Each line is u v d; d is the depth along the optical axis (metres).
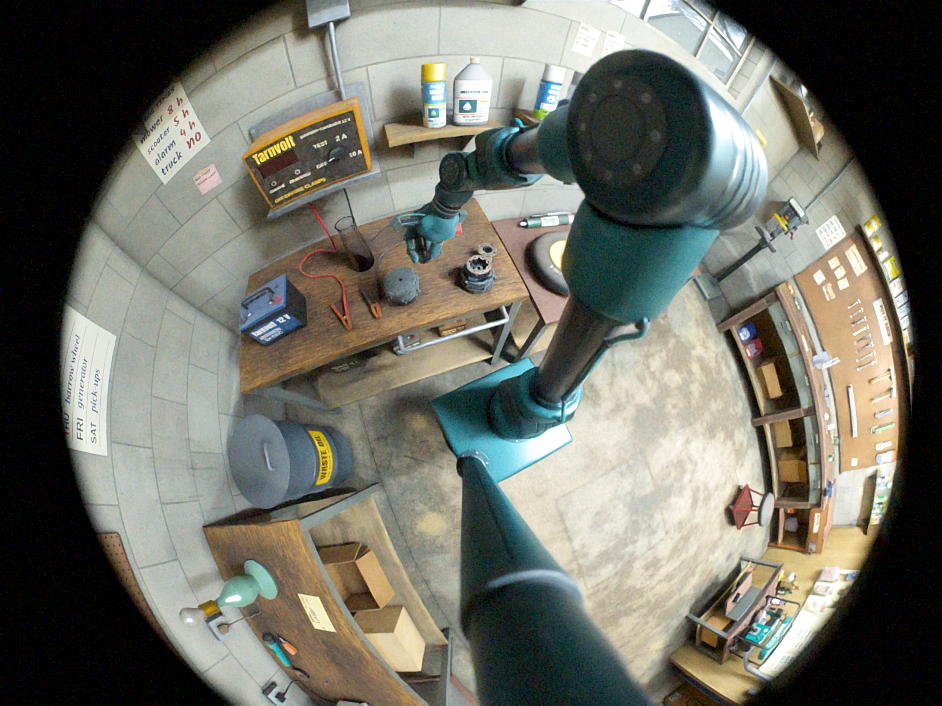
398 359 1.313
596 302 0.161
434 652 0.893
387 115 0.453
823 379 0.883
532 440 0.641
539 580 0.067
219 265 0.572
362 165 0.465
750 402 1.691
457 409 0.648
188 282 0.502
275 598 0.355
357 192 0.683
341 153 0.385
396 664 0.561
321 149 0.363
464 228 0.852
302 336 0.670
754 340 1.597
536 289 0.984
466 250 0.818
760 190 0.056
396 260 0.782
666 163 0.063
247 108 0.182
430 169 0.715
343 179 0.478
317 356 0.657
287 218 0.619
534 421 0.407
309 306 0.703
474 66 0.307
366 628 0.661
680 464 1.445
